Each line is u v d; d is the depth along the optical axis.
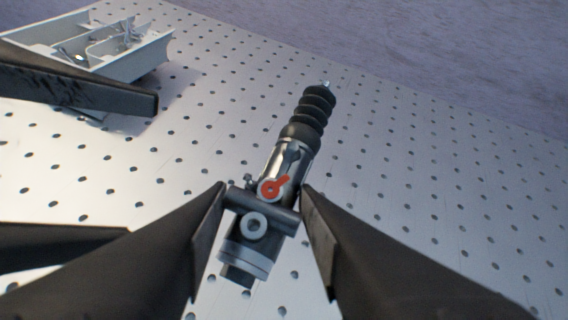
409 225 0.496
